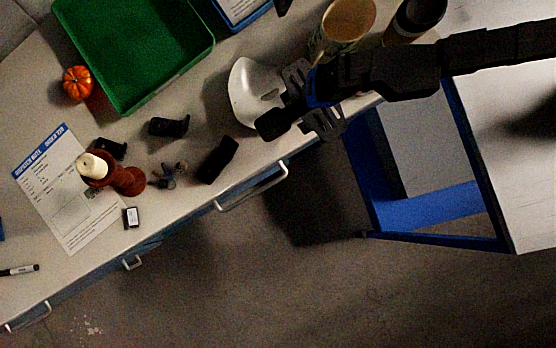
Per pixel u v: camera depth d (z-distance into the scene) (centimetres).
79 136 87.2
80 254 89.2
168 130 78.2
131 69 81.3
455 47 42.1
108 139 84.7
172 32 77.6
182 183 79.3
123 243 85.1
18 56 91.6
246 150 74.3
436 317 138.8
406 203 121.9
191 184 78.7
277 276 157.5
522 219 65.1
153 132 78.3
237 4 72.3
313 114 59.9
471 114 66.6
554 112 62.7
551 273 126.5
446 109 108.8
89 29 84.2
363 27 62.6
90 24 84.0
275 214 156.2
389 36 60.8
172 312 175.0
